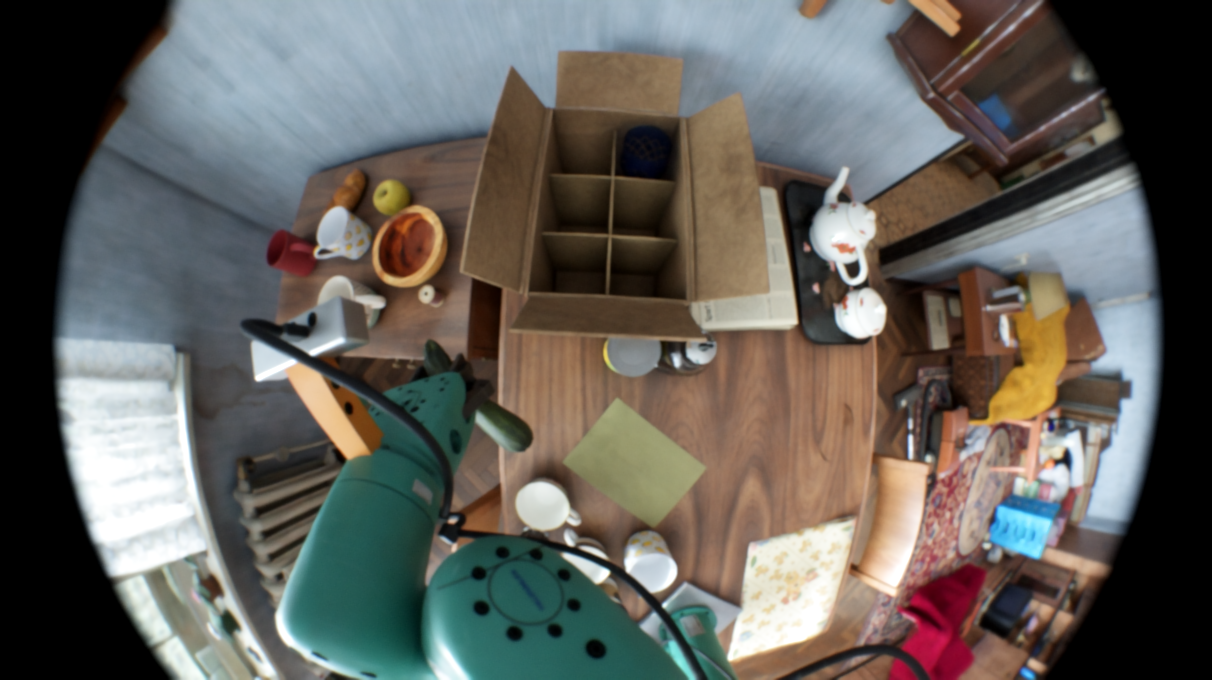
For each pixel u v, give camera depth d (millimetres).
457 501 1189
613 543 496
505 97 269
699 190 336
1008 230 541
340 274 489
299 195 602
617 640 83
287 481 696
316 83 286
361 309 144
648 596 139
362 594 82
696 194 339
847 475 524
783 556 499
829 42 266
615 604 104
